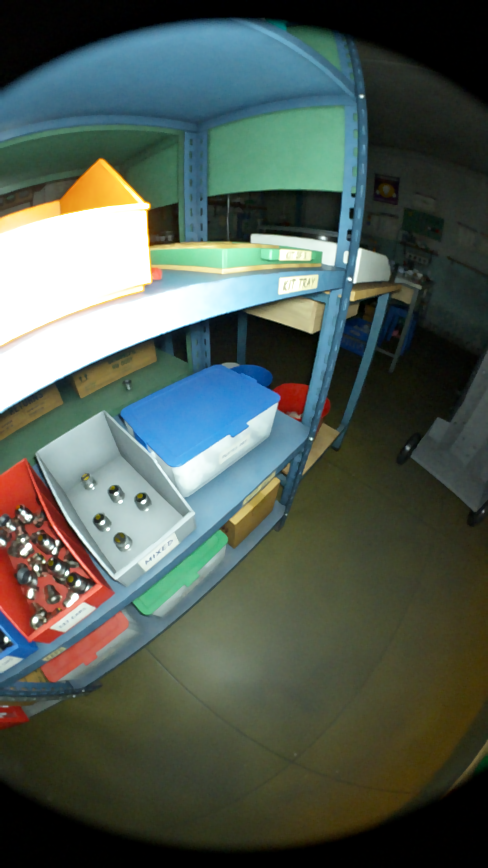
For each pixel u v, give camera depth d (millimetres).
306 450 609
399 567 764
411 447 1004
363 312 2585
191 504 444
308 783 211
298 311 624
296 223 3370
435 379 1837
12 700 172
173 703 459
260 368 1067
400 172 1796
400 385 1698
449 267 2268
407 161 1580
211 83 120
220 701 474
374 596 698
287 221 3483
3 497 328
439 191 1612
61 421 603
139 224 120
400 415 1425
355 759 257
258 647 606
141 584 335
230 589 747
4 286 84
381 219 2540
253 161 311
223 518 433
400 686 437
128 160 454
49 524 382
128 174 504
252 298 218
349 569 782
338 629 631
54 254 95
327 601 705
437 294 2639
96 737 310
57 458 394
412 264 2273
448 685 371
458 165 1057
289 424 604
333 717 406
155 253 240
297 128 215
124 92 104
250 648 604
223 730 399
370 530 889
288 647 602
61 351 122
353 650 570
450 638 511
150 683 500
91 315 125
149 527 399
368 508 963
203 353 738
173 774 251
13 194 752
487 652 397
